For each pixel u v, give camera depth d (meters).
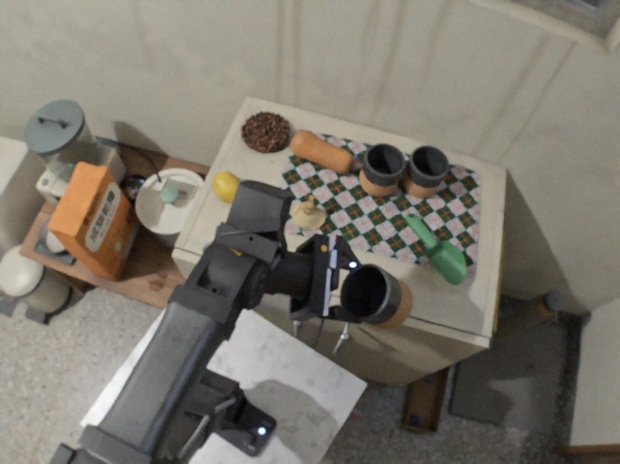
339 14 0.723
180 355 0.357
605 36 0.623
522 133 0.839
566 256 1.186
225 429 0.665
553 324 1.593
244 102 0.972
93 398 1.369
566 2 0.632
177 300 0.384
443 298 0.795
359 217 0.854
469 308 0.789
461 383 1.451
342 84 0.876
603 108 0.706
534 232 1.133
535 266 1.291
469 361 1.487
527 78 0.717
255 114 0.958
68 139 0.976
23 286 1.260
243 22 0.794
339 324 0.881
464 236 0.851
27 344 1.425
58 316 1.485
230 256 0.423
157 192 1.146
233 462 0.651
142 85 1.048
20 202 1.379
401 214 0.863
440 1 0.641
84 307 1.510
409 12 0.679
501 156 0.920
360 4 0.693
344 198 0.871
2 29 0.952
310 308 0.502
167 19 0.828
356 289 0.629
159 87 1.039
